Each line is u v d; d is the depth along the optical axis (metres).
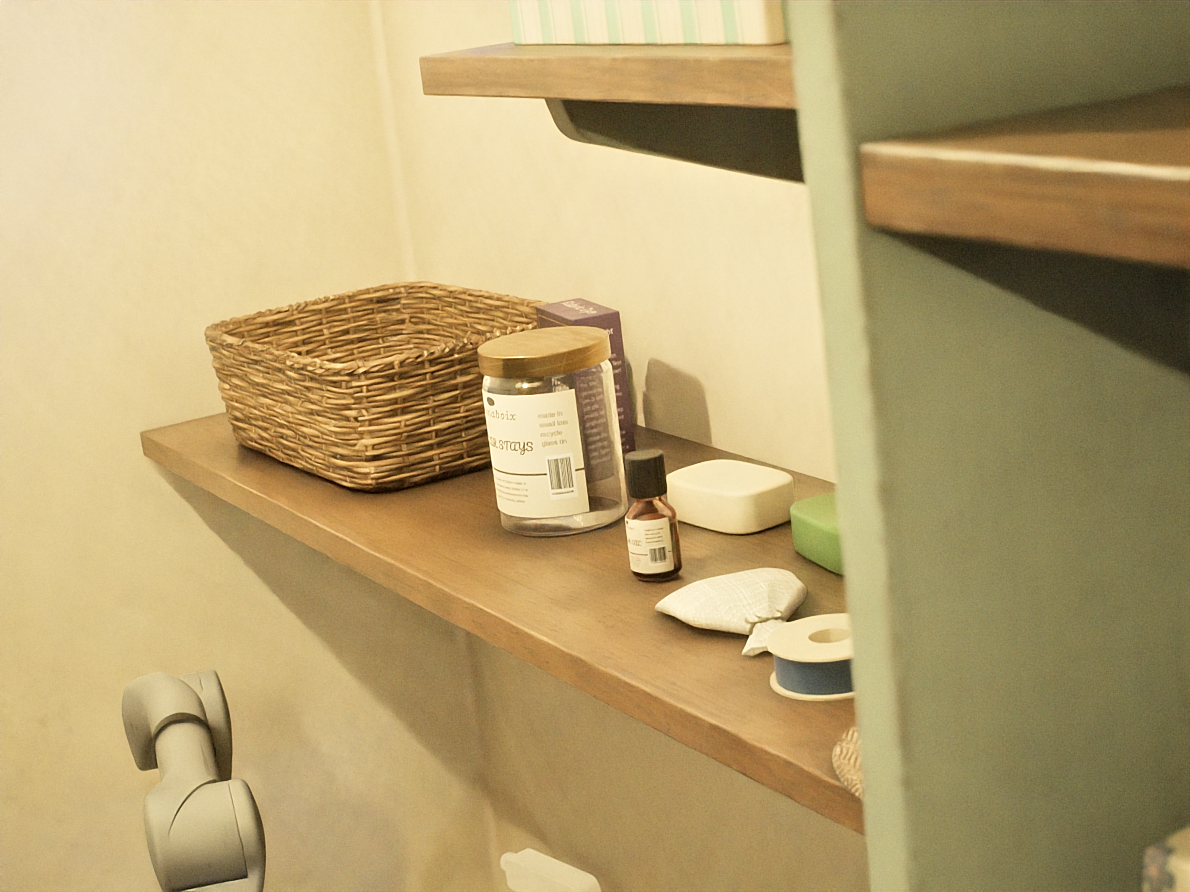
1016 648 0.595
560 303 1.511
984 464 0.578
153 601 1.858
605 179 1.584
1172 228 0.445
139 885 1.890
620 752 1.779
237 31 1.816
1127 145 0.483
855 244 0.547
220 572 1.886
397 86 1.875
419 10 1.801
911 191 0.524
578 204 1.630
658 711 1.070
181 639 1.877
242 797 1.316
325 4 1.852
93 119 1.764
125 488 1.830
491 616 1.228
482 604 1.242
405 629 1.987
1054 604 0.600
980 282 0.568
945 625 0.580
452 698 2.023
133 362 1.816
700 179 1.467
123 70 1.771
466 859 2.058
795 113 1.179
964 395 0.571
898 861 0.593
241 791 1.320
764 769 0.988
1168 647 0.627
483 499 1.465
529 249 1.719
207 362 1.850
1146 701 0.625
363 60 1.879
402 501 1.486
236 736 1.917
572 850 1.912
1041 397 0.585
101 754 1.854
